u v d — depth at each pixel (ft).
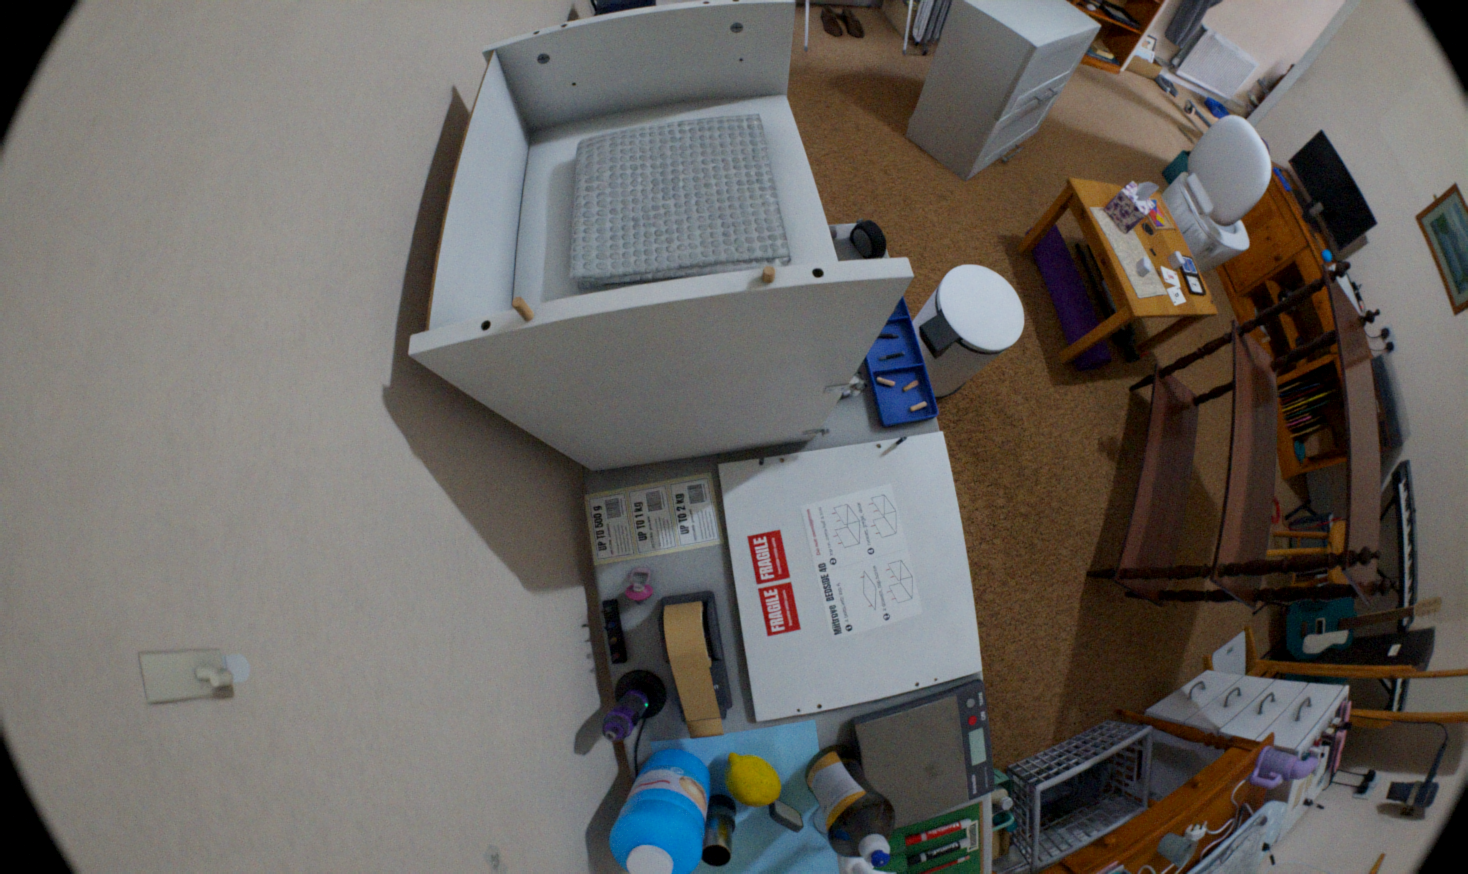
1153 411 4.465
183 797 0.202
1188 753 3.102
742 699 2.212
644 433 1.894
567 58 1.361
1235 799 1.804
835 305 1.077
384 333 1.034
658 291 0.962
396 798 0.687
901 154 5.963
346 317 0.874
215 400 0.482
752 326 1.128
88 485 0.201
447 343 0.936
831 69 6.434
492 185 1.313
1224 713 2.960
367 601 0.832
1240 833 1.436
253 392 0.579
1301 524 4.379
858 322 1.181
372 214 0.955
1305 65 2.288
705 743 2.148
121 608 0.226
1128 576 3.883
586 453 2.063
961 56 4.302
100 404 0.231
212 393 0.475
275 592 0.568
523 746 1.341
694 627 1.942
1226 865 1.272
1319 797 1.388
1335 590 1.658
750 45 1.451
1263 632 4.329
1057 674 4.385
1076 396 5.149
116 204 0.200
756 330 1.152
